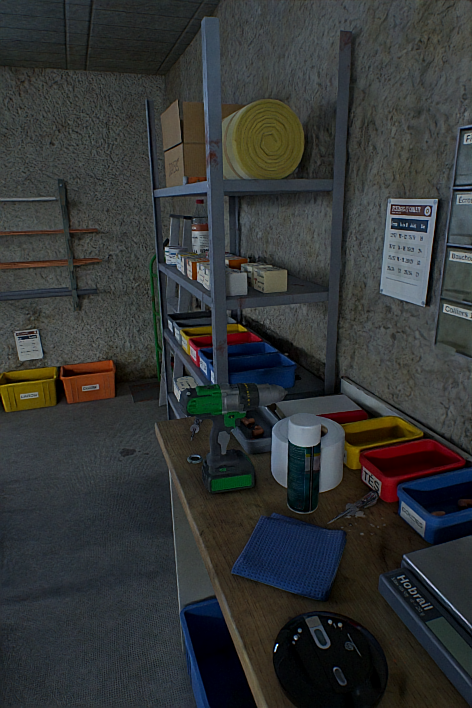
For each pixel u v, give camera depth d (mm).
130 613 1712
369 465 954
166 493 2416
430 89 1002
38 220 3387
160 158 3533
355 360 1411
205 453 1126
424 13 989
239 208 2223
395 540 828
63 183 3335
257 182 1258
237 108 1733
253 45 1870
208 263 1602
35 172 3295
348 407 1293
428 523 801
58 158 3314
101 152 3388
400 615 661
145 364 3958
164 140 1969
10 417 3319
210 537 844
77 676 1487
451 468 945
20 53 2820
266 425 1252
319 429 858
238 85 2057
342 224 1392
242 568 753
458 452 1013
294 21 1534
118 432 3071
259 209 1988
